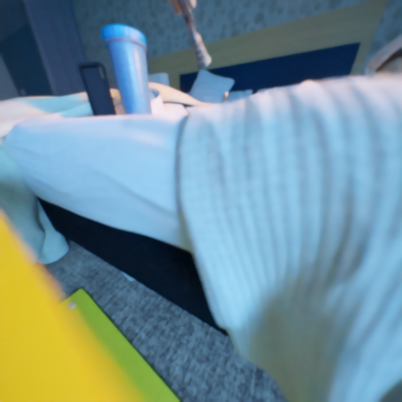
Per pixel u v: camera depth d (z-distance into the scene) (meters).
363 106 0.093
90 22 2.482
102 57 2.648
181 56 2.009
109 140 0.221
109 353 0.425
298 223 0.113
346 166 0.092
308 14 1.406
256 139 0.121
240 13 1.615
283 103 0.123
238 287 0.187
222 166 0.134
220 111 0.158
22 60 3.780
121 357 0.417
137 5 2.051
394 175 0.083
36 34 2.211
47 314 0.054
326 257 0.115
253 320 0.223
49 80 2.463
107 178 0.225
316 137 0.100
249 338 0.259
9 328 0.050
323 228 0.106
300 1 1.398
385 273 0.098
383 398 0.175
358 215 0.094
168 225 0.207
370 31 1.261
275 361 0.235
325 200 0.100
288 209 0.113
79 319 0.500
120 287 0.612
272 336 0.219
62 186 0.321
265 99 0.138
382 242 0.093
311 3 1.373
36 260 0.657
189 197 0.156
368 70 0.285
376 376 0.115
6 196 0.466
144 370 0.395
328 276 0.120
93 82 0.465
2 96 4.323
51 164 0.314
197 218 0.159
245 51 1.685
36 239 0.586
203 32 1.832
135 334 0.474
